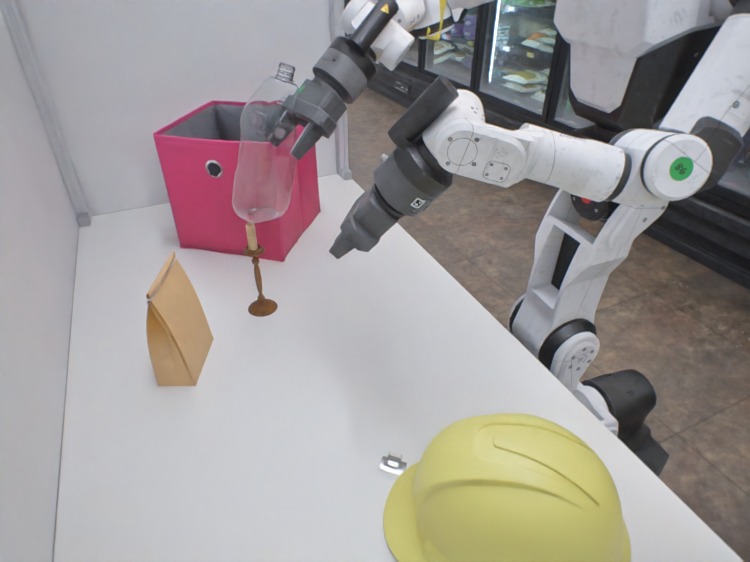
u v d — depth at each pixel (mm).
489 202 3127
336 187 1505
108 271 1134
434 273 1122
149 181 1374
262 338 944
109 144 1286
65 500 673
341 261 1165
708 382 1867
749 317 2182
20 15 1064
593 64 814
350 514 656
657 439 1657
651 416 1737
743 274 2354
